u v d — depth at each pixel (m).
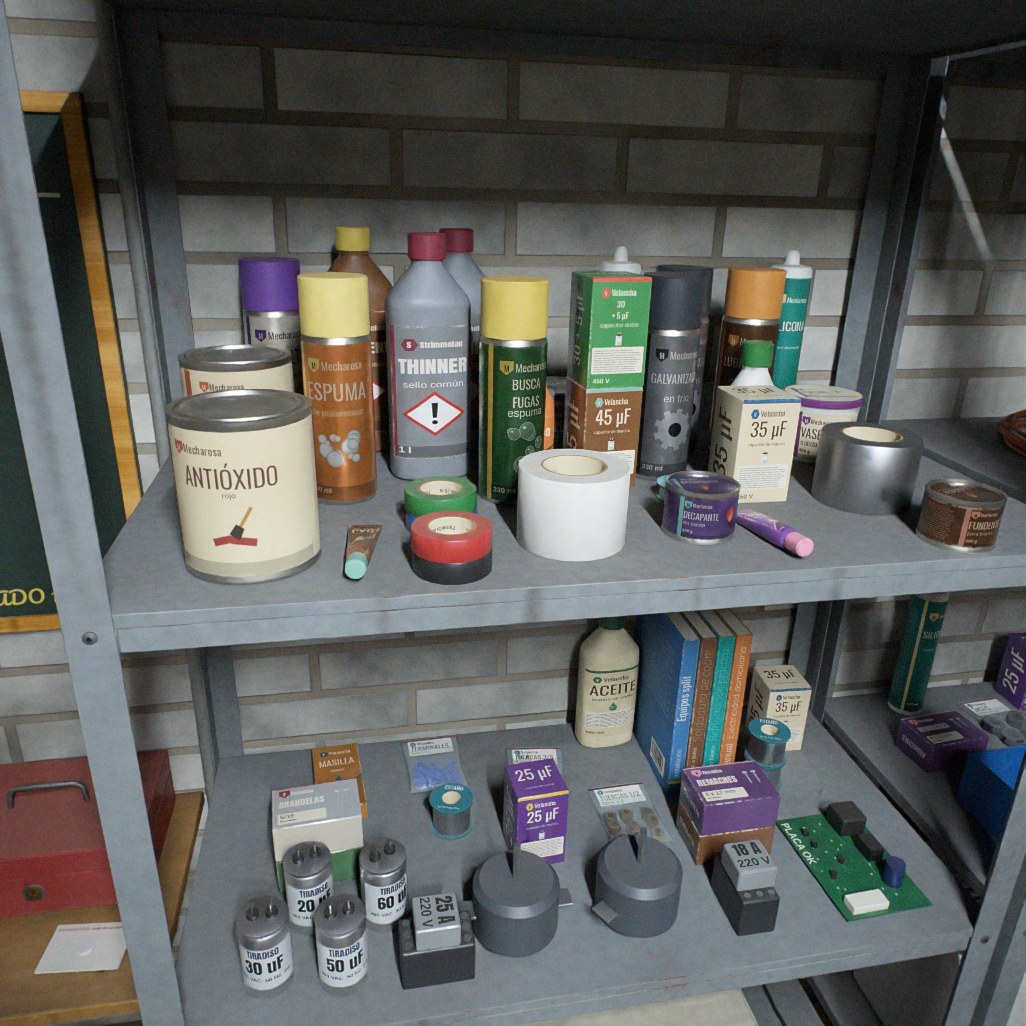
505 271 1.019
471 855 1.008
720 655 1.045
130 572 0.662
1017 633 1.336
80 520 0.565
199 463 0.611
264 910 0.820
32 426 0.537
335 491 0.803
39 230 0.497
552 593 0.661
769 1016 1.322
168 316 0.944
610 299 0.800
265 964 0.807
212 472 0.611
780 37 0.898
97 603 0.589
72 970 0.924
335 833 0.938
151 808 1.051
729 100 0.995
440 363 0.838
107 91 0.856
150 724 1.153
